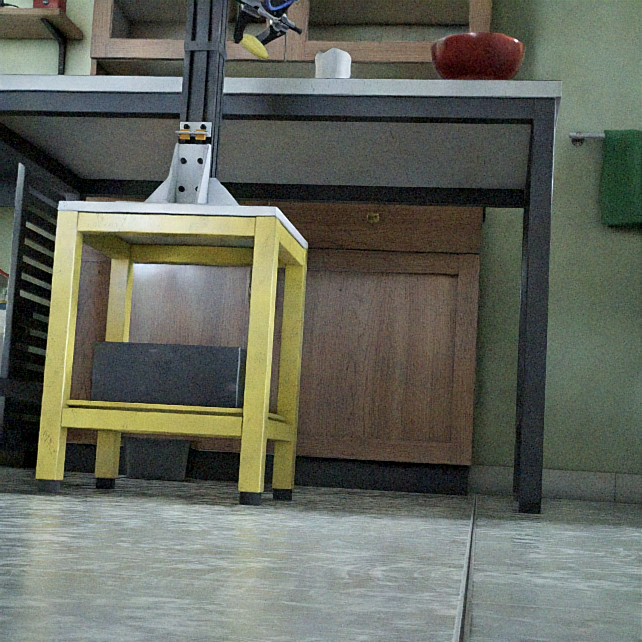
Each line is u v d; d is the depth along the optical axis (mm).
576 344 3594
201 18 2130
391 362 3245
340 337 3271
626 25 3691
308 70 3558
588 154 3658
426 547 1165
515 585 839
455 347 3219
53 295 1956
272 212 1919
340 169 2964
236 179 3138
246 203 3342
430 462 3191
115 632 525
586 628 631
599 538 1509
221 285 3331
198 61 2121
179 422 1901
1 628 519
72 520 1266
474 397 3319
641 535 1649
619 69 3678
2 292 3845
